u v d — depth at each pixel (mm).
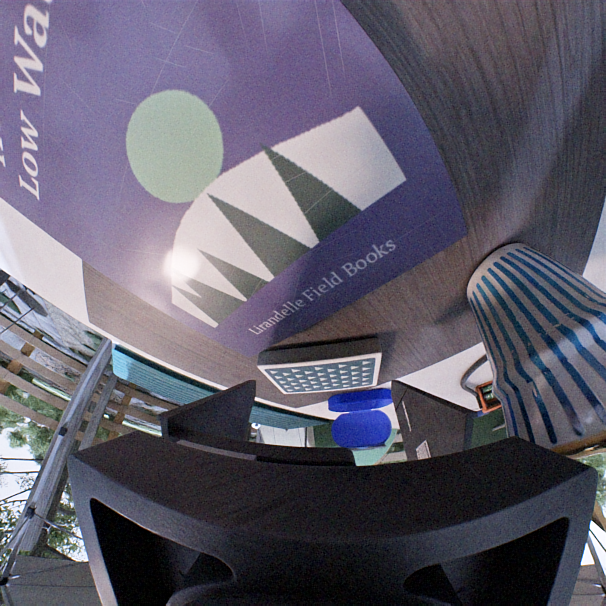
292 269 72
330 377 148
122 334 142
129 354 871
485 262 78
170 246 63
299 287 78
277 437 2936
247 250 66
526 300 53
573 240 63
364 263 69
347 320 118
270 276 74
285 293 80
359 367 136
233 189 50
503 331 61
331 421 2402
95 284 97
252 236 62
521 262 60
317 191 51
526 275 56
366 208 54
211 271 72
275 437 2965
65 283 97
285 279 75
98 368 1193
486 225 68
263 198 53
